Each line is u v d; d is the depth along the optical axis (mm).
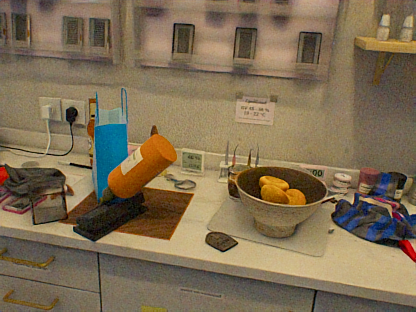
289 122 1210
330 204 1118
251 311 879
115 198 964
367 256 887
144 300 930
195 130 1281
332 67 1131
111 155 1011
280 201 910
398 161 1186
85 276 941
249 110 1221
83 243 893
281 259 858
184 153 1243
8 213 975
